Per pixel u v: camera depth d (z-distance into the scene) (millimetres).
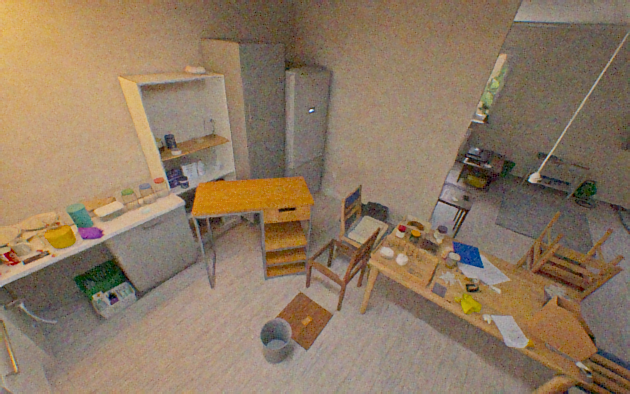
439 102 2698
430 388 2005
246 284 2692
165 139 2461
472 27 2289
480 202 4355
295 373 2031
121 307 2358
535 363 2213
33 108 1794
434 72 2612
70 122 1977
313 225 3566
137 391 1869
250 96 2497
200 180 2803
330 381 2001
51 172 2004
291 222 2845
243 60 2283
